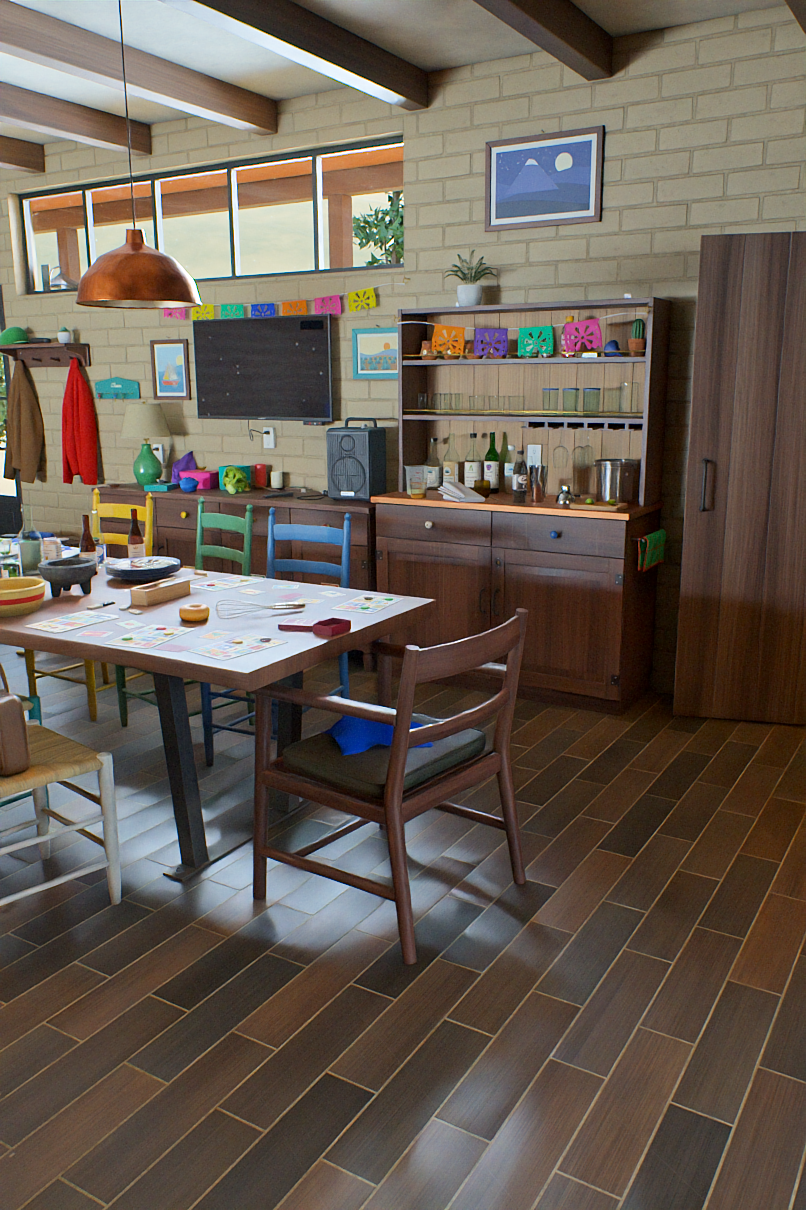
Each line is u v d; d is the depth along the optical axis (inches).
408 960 98.51
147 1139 76.10
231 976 96.87
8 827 129.51
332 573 152.09
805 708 164.74
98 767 105.90
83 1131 76.96
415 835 126.61
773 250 150.48
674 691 169.53
